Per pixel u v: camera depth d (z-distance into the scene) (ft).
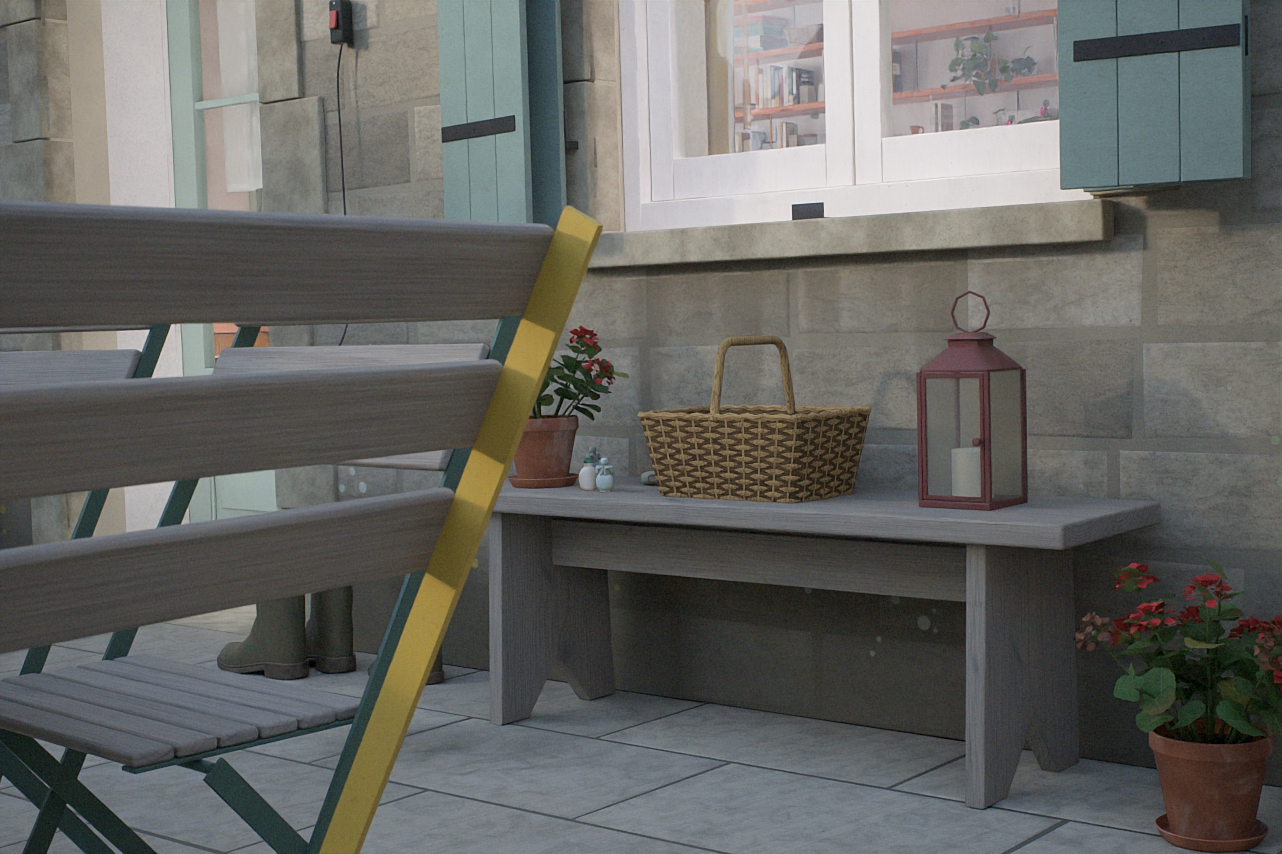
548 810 9.040
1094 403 9.607
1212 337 9.169
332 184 13.452
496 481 2.881
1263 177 8.937
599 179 11.842
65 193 16.047
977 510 9.107
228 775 4.503
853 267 10.527
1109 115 8.875
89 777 9.983
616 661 11.930
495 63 11.553
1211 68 8.608
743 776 9.609
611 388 11.813
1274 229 8.923
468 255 2.640
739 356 11.108
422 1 12.706
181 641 14.279
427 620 2.992
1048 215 9.534
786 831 8.557
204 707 4.877
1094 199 9.369
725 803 9.080
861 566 9.796
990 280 9.958
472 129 11.764
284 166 13.727
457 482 5.014
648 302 11.563
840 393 10.654
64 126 16.026
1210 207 9.126
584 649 11.558
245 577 2.621
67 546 2.322
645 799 9.195
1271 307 8.960
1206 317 9.179
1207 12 8.599
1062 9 8.958
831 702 10.830
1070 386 9.690
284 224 2.312
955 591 9.427
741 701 11.273
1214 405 9.184
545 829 8.715
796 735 10.504
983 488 9.082
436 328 12.836
